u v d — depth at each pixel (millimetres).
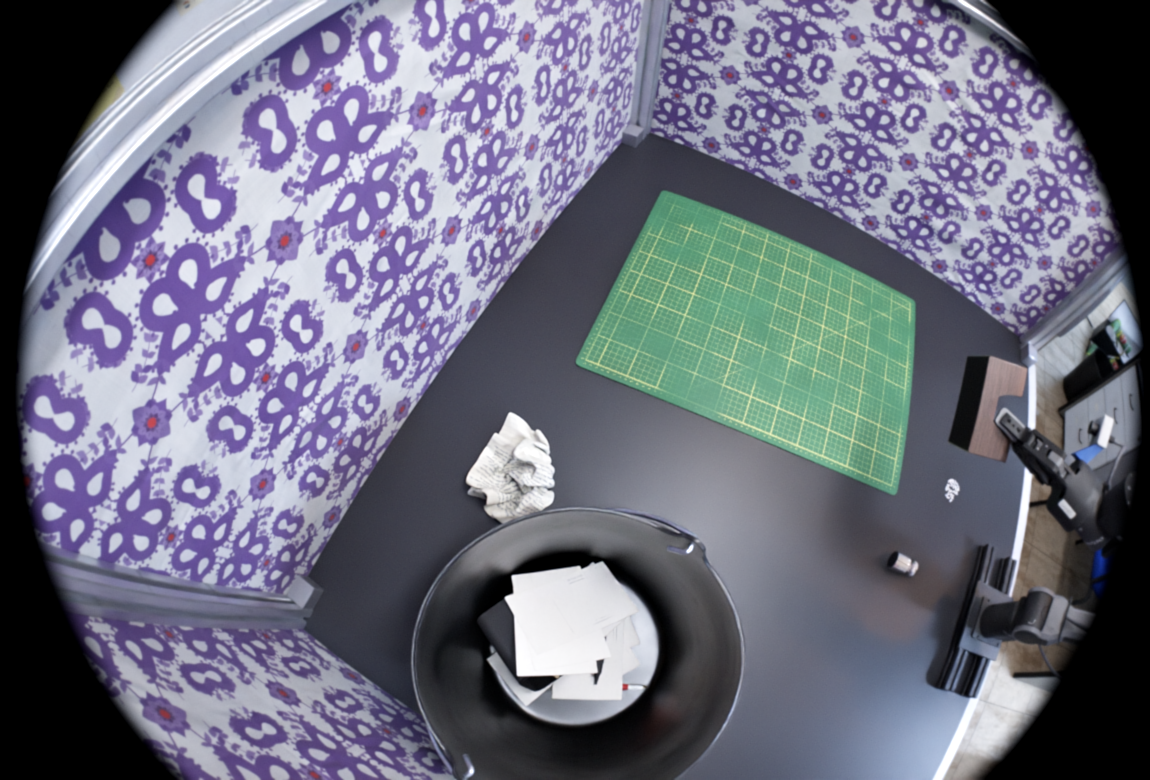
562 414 780
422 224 567
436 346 756
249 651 425
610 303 862
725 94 882
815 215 983
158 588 321
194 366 334
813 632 642
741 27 725
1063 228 603
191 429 354
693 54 832
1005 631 520
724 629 478
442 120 489
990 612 575
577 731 571
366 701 518
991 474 744
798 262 920
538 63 586
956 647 598
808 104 798
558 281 881
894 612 648
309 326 465
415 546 688
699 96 919
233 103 249
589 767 458
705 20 747
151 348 280
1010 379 409
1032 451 362
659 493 732
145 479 310
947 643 615
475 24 431
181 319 302
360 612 642
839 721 576
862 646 628
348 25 297
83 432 230
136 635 265
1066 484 330
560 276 886
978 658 584
